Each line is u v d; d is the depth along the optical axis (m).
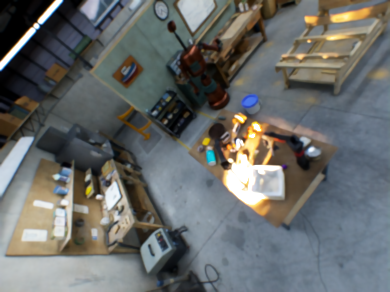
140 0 5.098
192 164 3.317
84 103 5.390
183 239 2.604
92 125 5.799
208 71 4.229
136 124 5.950
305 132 2.344
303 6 3.804
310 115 2.425
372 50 2.378
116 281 1.948
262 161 1.672
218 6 3.657
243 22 3.407
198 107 4.211
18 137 2.973
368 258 1.470
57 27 4.404
